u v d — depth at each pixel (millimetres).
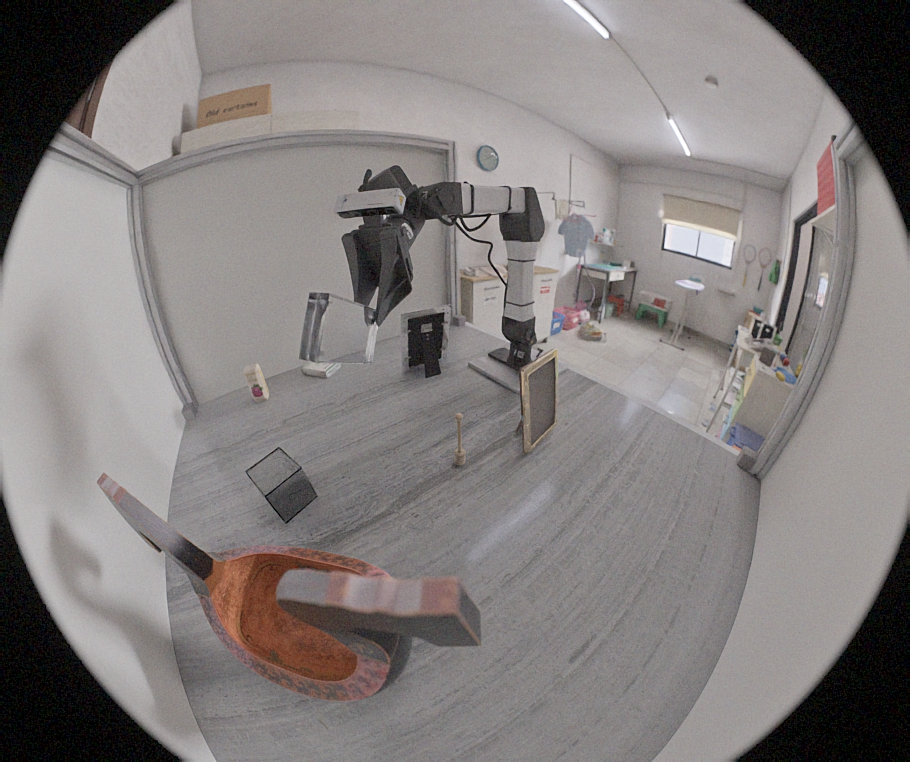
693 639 158
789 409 275
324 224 682
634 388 2216
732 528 279
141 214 296
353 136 571
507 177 2344
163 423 410
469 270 2106
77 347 136
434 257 972
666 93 998
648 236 3626
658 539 309
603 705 127
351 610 81
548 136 2366
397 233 300
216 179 416
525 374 428
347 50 869
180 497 339
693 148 1774
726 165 1717
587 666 178
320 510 381
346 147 600
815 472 152
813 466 162
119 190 188
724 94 593
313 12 392
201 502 345
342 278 794
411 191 354
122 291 283
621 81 1091
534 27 702
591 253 3829
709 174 2278
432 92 1501
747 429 948
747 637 99
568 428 552
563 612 246
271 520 350
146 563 168
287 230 621
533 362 450
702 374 2421
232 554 194
